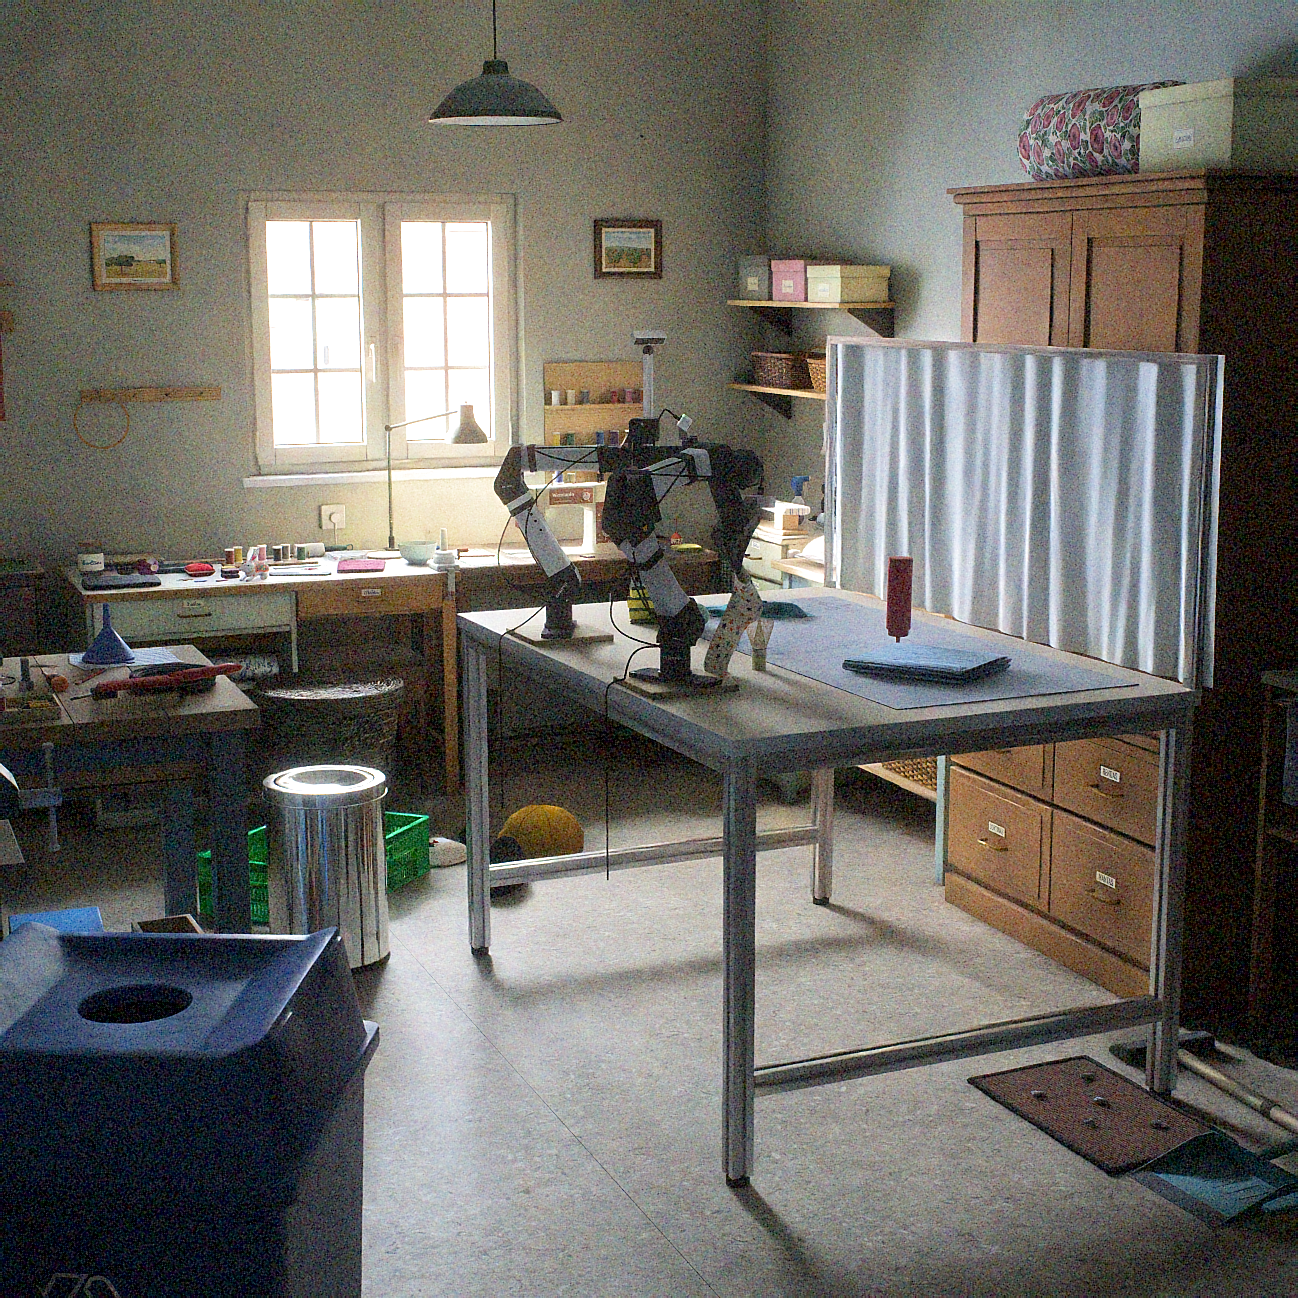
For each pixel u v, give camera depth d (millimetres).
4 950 2614
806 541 6649
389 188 6935
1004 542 4713
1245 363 4450
